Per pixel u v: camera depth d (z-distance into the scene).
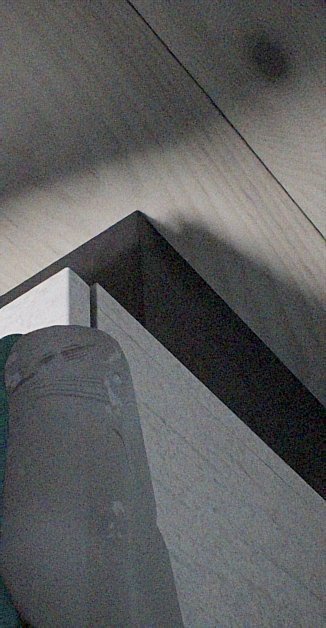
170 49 0.584
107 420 0.100
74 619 0.082
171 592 0.095
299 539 0.617
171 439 0.540
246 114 0.613
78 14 0.567
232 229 0.666
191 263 0.682
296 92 0.605
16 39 0.574
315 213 0.662
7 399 0.103
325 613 0.597
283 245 0.677
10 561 0.087
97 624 0.082
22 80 0.591
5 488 0.094
